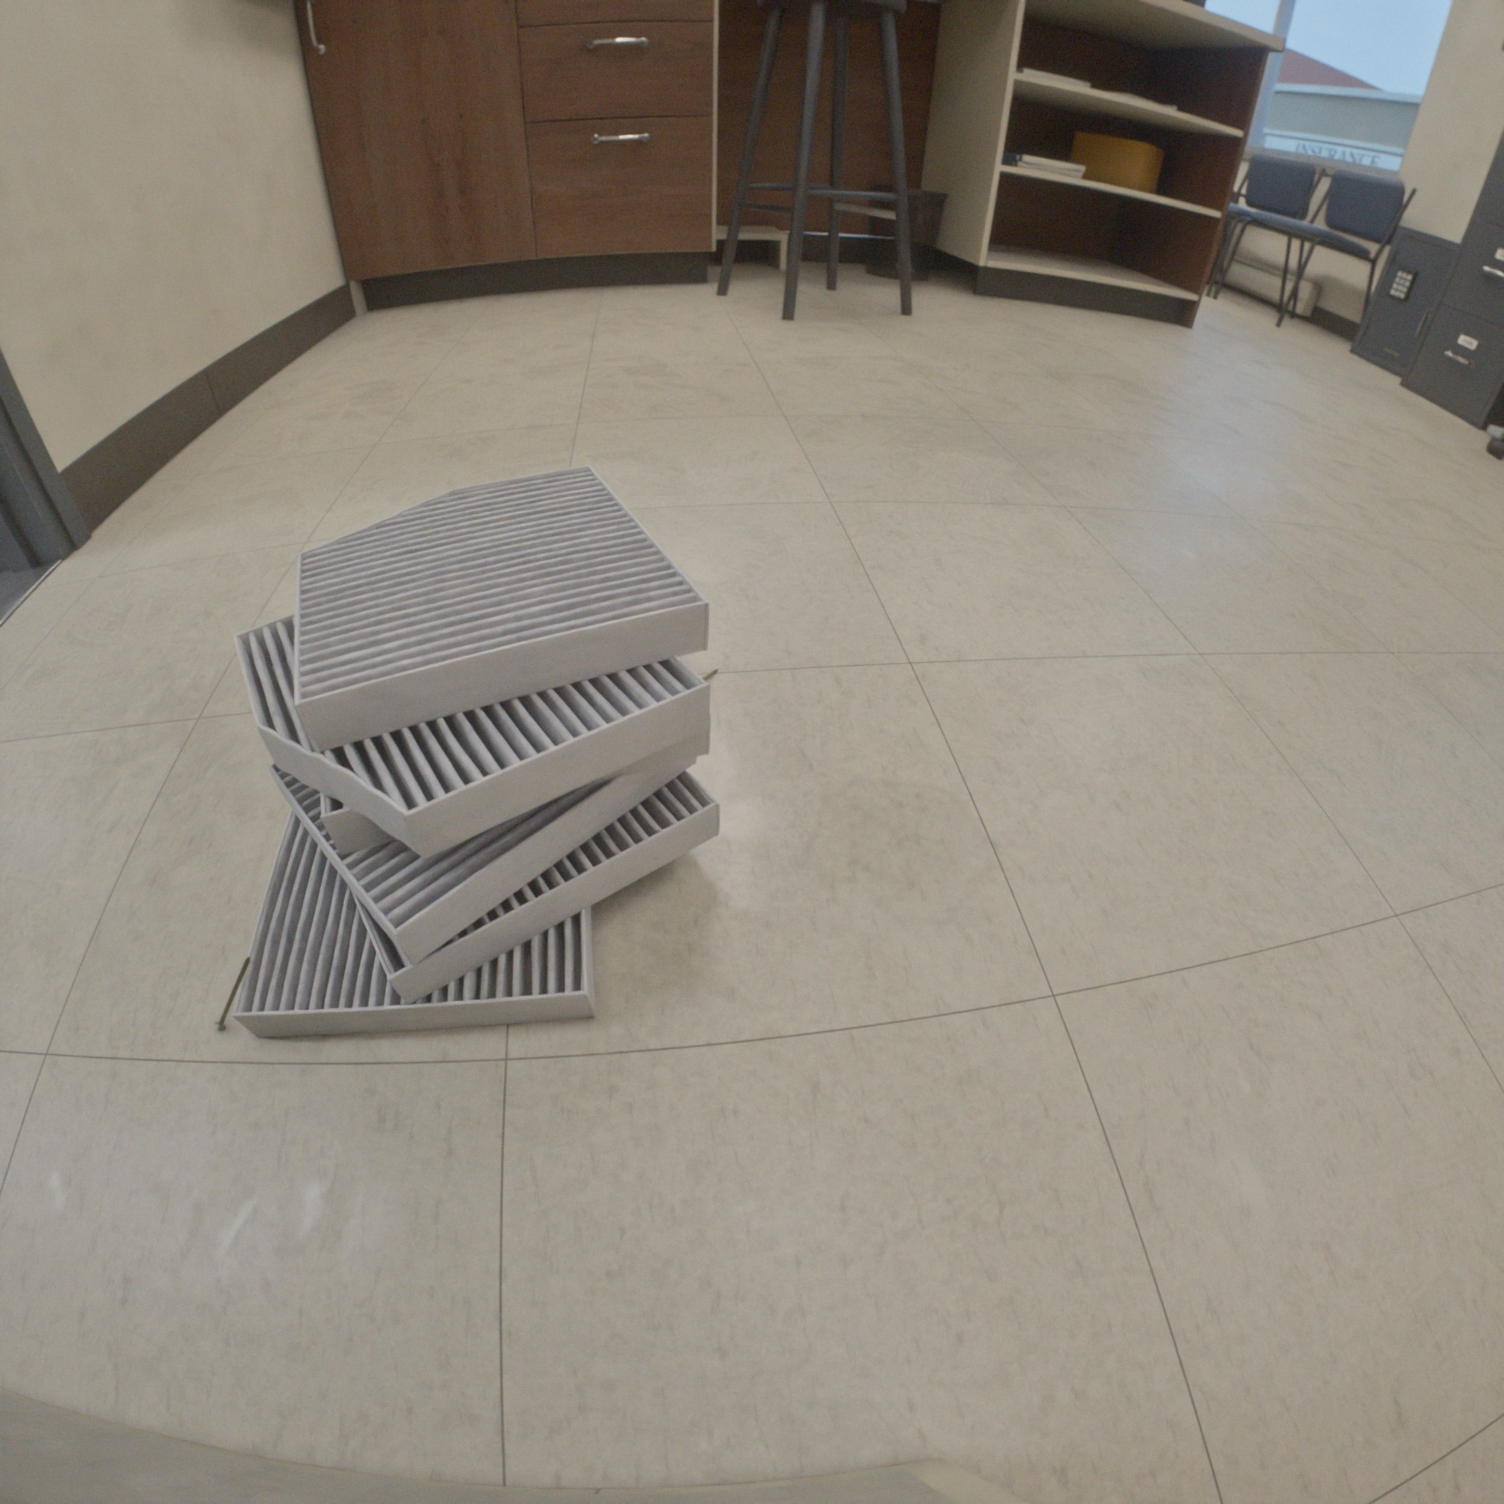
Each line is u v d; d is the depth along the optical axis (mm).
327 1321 253
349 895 386
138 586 683
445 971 342
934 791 488
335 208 1456
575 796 367
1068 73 1757
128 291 802
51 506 708
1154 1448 219
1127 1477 212
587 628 324
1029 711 549
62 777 476
